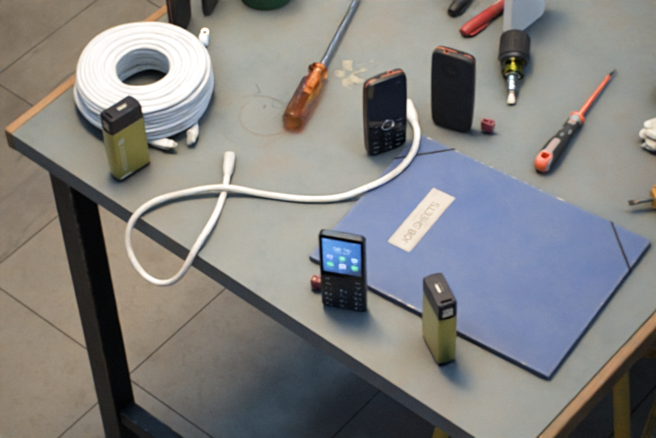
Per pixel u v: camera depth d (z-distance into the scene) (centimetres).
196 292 319.9
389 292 221.2
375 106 229.2
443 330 210.2
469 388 213.2
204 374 309.1
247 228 229.1
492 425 209.9
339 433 301.0
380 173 234.1
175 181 234.2
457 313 218.9
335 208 230.7
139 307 318.3
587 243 225.0
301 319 220.1
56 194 250.1
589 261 223.3
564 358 215.2
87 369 310.4
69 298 319.9
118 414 285.7
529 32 249.1
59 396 307.1
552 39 248.1
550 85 242.8
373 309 220.7
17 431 303.1
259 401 305.4
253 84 244.5
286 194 231.4
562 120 238.9
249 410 304.3
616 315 219.1
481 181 231.7
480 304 219.7
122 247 326.7
